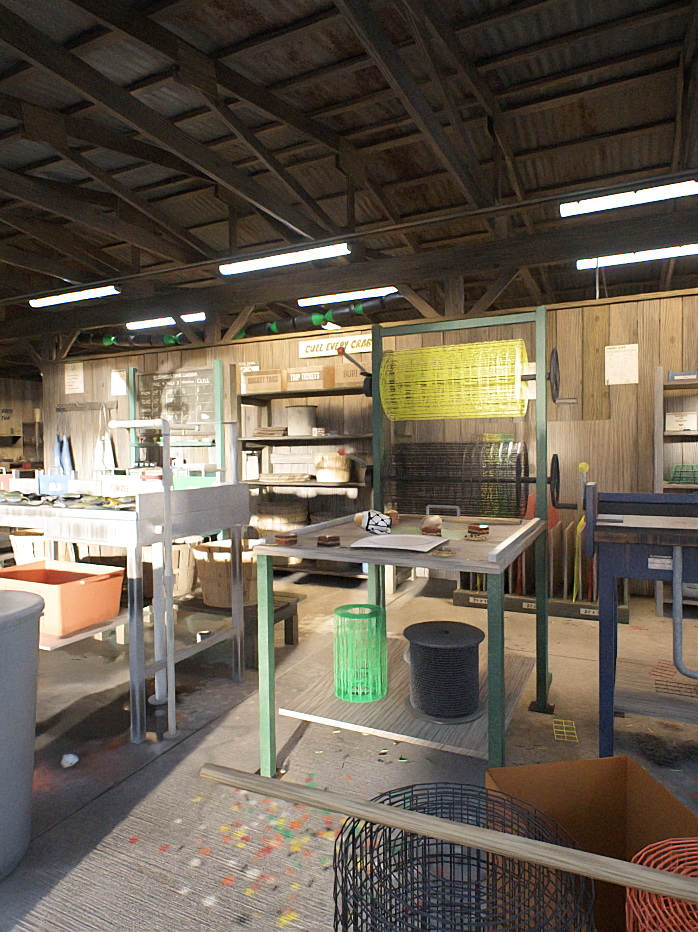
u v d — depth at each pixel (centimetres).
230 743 223.6
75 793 192.2
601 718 196.3
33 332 703.0
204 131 474.4
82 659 315.4
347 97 435.5
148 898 146.9
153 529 226.5
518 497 248.4
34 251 778.6
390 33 350.0
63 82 258.2
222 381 577.3
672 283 741.3
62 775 203.0
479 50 383.2
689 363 406.4
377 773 201.8
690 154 343.0
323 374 479.4
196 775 201.9
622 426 421.2
